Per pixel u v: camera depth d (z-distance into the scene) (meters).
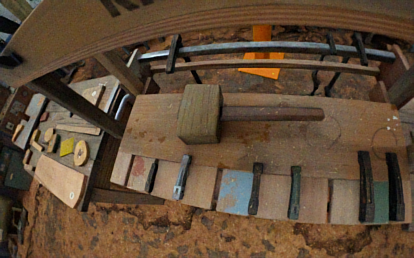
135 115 0.522
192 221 1.234
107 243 1.376
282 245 0.943
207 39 1.992
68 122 0.872
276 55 1.546
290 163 0.320
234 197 0.335
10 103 1.817
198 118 0.363
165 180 0.403
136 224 1.369
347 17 0.052
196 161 0.396
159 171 0.418
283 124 0.357
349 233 0.777
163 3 0.075
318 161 0.298
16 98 1.909
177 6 0.076
